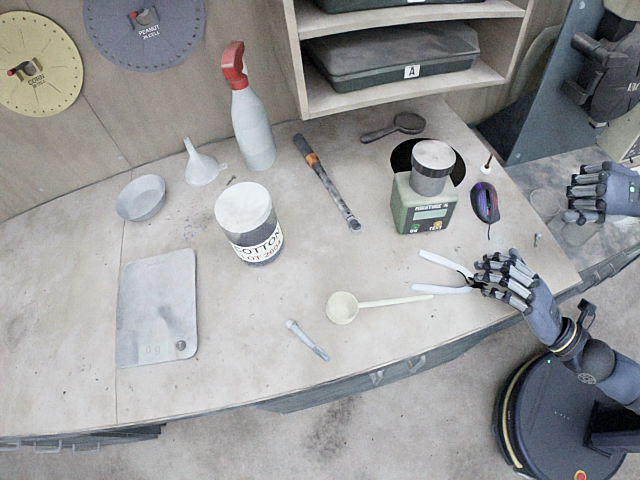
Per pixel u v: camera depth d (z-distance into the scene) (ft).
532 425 2.836
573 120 2.548
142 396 1.537
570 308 4.278
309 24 1.320
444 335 1.577
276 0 1.296
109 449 3.811
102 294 1.919
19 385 1.584
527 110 2.421
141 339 1.663
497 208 1.897
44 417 1.470
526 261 1.742
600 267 2.923
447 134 2.407
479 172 2.159
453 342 1.608
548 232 1.830
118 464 3.689
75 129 2.109
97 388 1.569
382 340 1.605
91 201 2.438
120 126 2.239
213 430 3.948
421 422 3.765
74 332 1.778
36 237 2.298
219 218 1.580
